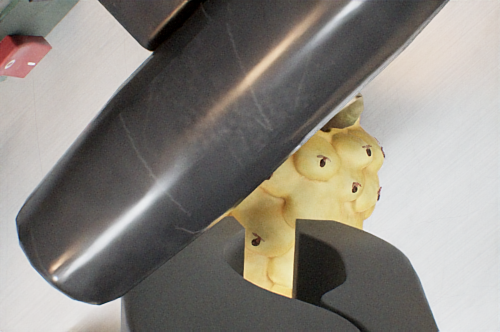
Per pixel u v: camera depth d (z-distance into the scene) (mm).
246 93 155
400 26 155
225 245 249
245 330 203
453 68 380
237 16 155
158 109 159
